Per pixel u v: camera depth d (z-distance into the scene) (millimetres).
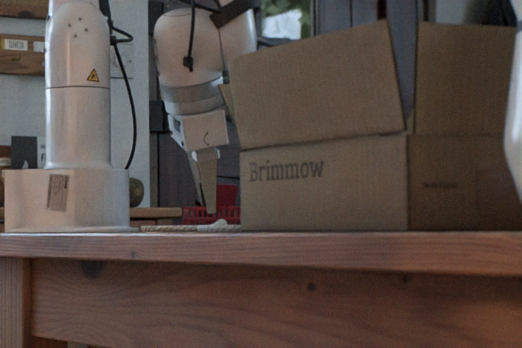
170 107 1575
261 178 1190
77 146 1526
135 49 3294
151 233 1214
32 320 1548
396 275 1001
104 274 1397
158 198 3350
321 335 1078
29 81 3146
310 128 1115
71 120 1528
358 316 1038
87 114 1529
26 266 1552
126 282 1356
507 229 1033
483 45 1024
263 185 1187
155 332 1305
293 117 1136
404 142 1002
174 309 1275
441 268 885
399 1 3765
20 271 1551
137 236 1234
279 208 1162
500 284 910
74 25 1529
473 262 860
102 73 1542
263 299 1148
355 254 961
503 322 908
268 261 1054
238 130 1223
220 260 1113
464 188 1018
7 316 1581
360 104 1046
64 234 1365
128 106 3278
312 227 1114
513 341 900
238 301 1181
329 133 1091
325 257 991
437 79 1008
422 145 1004
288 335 1116
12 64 3107
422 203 1002
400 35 3763
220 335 1205
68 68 1531
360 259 956
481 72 1025
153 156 3344
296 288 1107
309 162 1119
